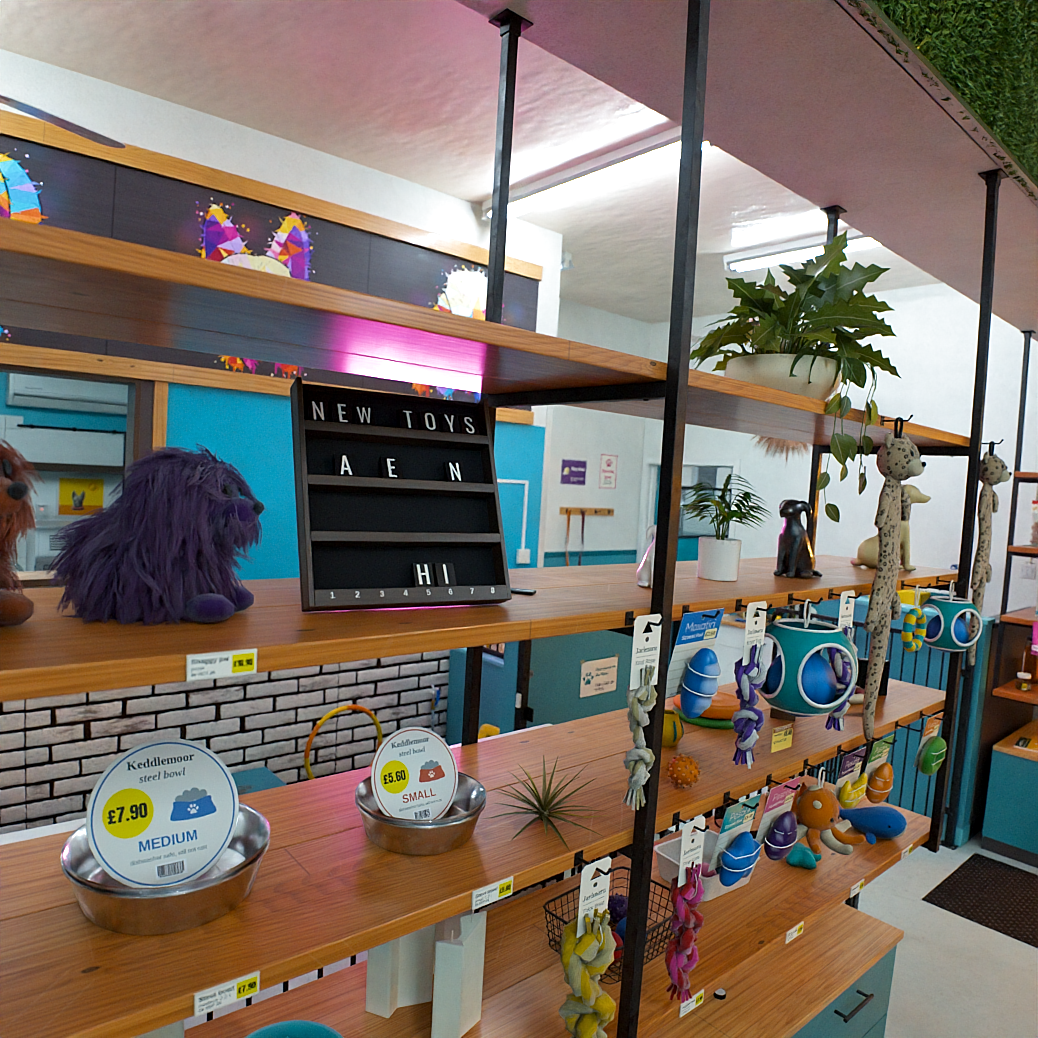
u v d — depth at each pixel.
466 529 1.103
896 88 1.586
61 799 3.029
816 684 1.357
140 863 0.896
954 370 4.987
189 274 0.684
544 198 4.033
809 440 2.175
